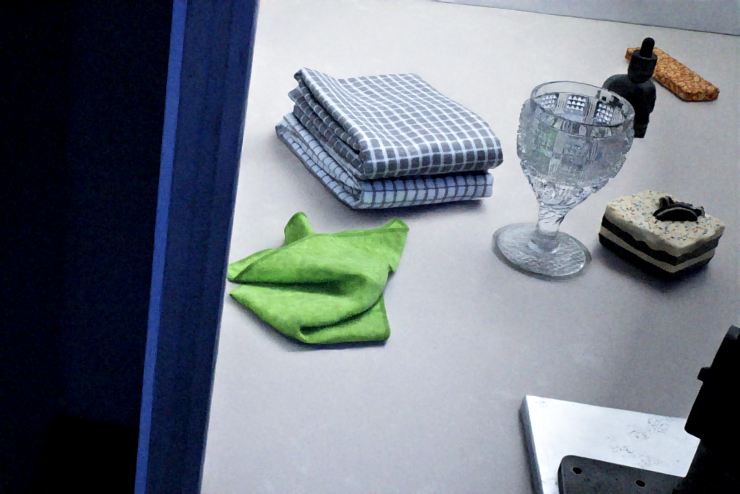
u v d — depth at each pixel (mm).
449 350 925
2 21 1386
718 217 1122
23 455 1897
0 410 1680
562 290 1004
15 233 1612
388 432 840
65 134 1856
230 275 991
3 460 1750
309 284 978
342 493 787
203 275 576
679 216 1030
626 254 1042
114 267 1969
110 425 2137
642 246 1027
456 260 1034
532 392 887
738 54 1462
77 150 1872
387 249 1024
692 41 1489
